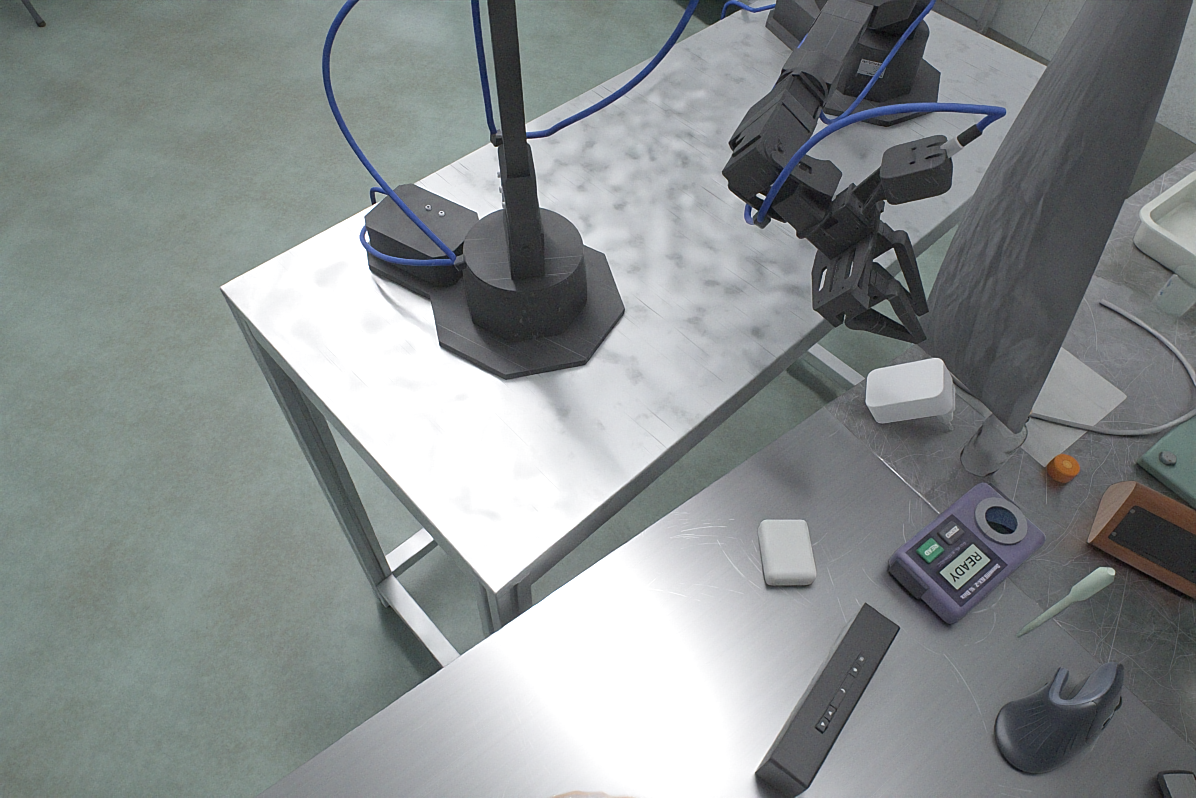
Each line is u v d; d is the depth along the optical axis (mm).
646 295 892
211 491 1772
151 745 1470
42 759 1451
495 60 620
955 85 1145
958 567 723
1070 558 766
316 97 2603
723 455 1872
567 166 1014
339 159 2431
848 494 798
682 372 832
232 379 1948
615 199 981
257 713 1509
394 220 870
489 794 631
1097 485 813
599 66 2758
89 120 2496
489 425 786
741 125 702
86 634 1583
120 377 1940
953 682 694
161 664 1554
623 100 1098
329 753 644
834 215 645
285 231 2246
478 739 654
